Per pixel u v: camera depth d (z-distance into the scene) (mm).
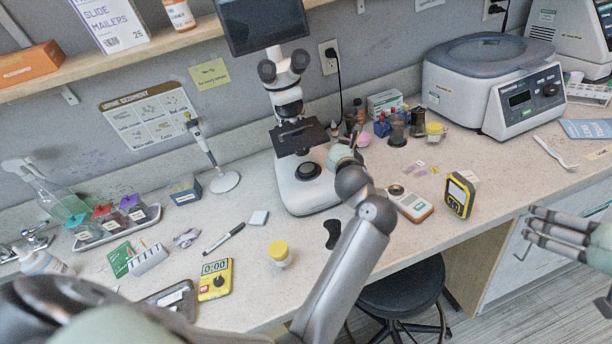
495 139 844
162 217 892
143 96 844
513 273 1021
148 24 750
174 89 861
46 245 892
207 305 628
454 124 942
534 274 1115
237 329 574
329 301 428
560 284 1311
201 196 932
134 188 986
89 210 923
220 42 830
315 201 737
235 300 624
